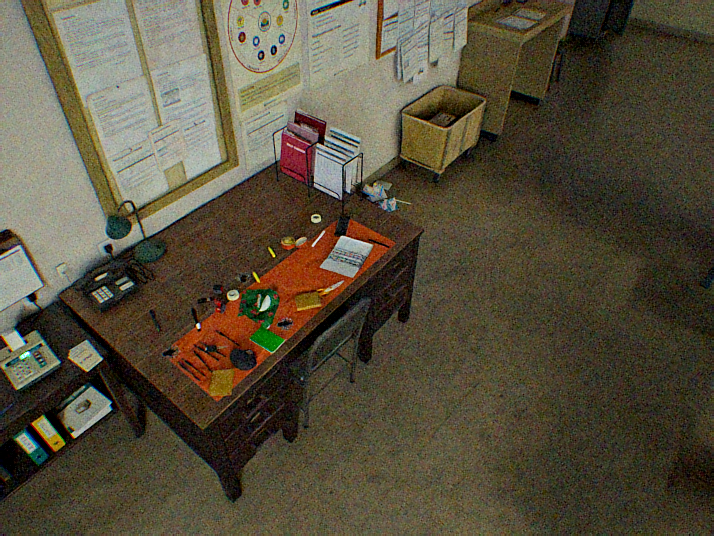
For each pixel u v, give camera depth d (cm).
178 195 282.4
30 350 222.2
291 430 269.9
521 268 376.9
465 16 445.3
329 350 245.0
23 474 242.6
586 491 258.1
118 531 242.8
